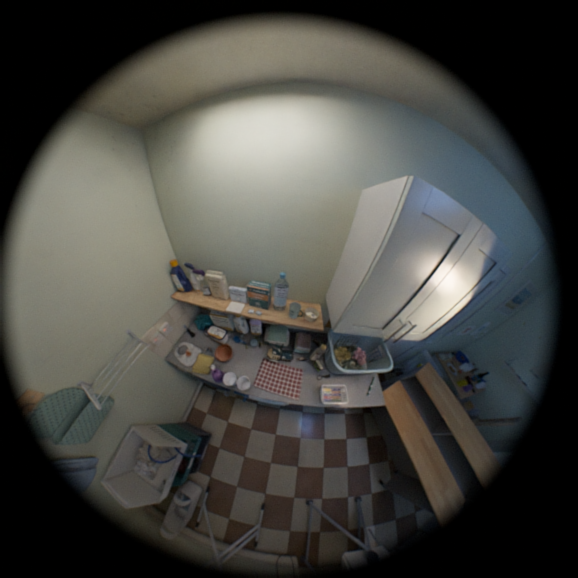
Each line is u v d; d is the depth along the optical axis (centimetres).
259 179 40.7
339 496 40.8
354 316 44.9
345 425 97.7
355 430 91.5
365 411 107.6
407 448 35.8
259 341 99.0
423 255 24.0
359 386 70.3
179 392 86.0
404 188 16.7
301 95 16.8
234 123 25.1
